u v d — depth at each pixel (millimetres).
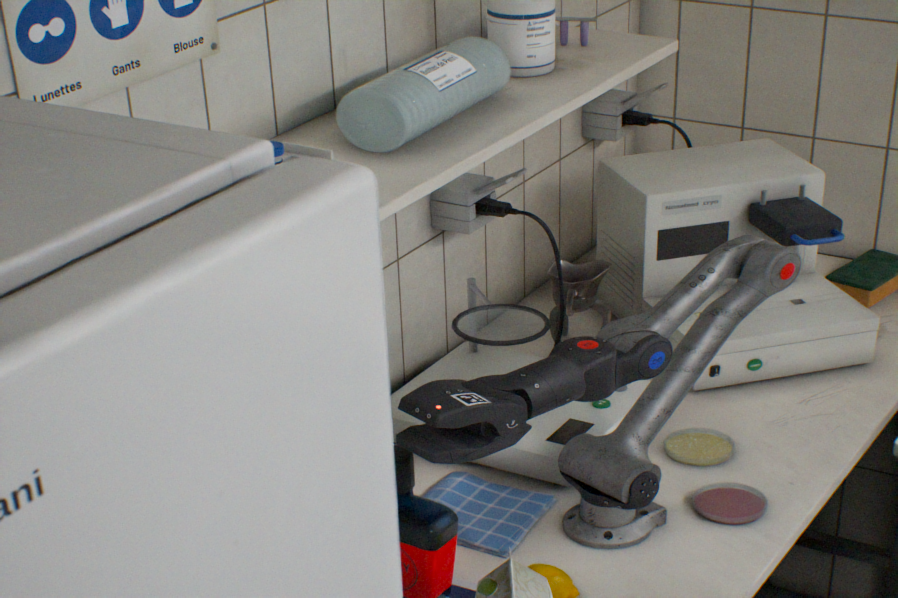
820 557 3139
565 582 1849
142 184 791
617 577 1912
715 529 2002
